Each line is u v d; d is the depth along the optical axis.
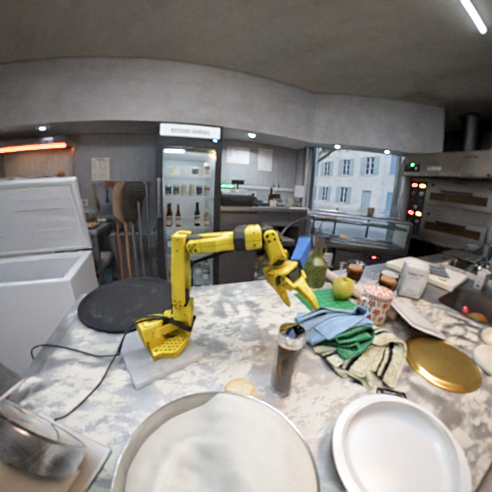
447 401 0.253
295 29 1.112
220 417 0.216
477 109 1.433
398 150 1.965
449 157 1.548
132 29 1.074
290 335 0.284
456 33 0.726
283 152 2.650
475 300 0.664
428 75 1.246
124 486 0.133
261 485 0.129
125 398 0.283
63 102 1.337
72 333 0.411
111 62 1.375
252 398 0.247
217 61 1.592
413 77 1.347
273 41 1.275
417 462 0.167
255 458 0.151
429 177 1.926
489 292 0.666
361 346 0.378
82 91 1.369
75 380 0.292
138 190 1.846
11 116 1.187
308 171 2.613
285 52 1.404
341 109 2.045
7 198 0.868
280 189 2.761
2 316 0.733
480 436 0.174
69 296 0.897
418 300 0.642
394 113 1.869
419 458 0.171
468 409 0.225
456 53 0.883
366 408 0.259
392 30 0.912
